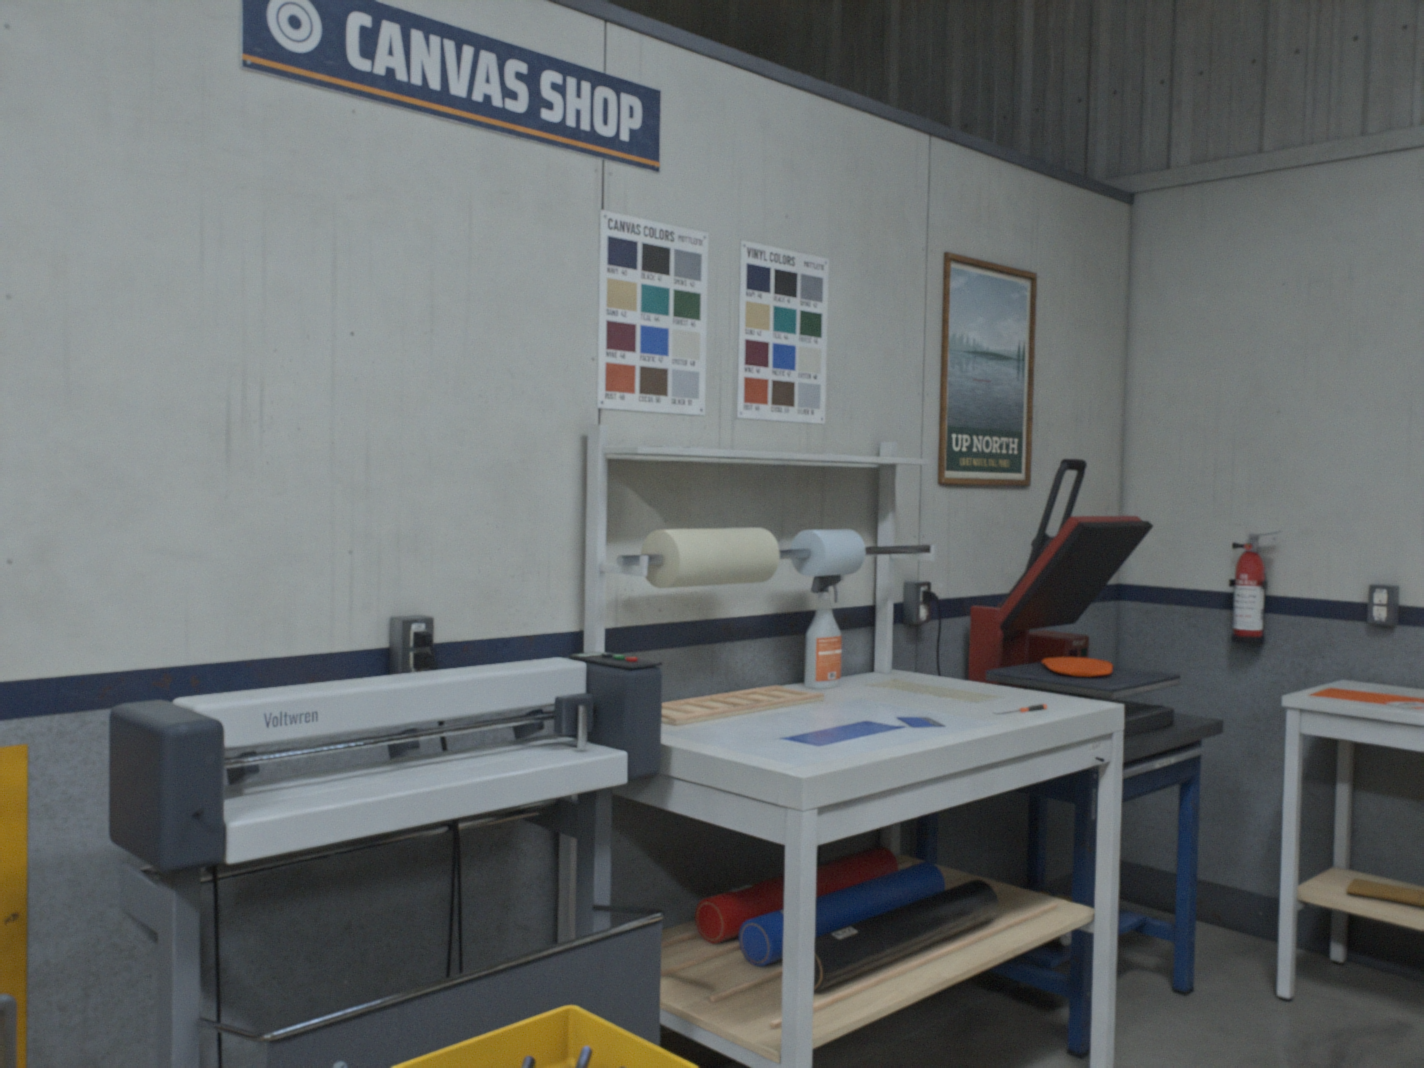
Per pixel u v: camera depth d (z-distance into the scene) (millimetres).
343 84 2261
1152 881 4292
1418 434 3690
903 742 2474
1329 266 3860
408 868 2425
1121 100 4349
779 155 3072
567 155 2621
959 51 4807
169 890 1822
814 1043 2281
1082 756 2847
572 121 2622
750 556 2745
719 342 2955
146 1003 2088
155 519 2064
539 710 2390
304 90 2214
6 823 1927
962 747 2496
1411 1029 3375
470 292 2469
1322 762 3892
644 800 2470
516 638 2581
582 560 2693
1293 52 3940
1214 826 4136
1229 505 4087
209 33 2094
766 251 3050
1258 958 3858
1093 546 3375
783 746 2413
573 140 2626
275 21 2169
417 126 2373
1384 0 3731
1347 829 3795
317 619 2271
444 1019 1906
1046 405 3982
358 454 2315
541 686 2294
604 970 2126
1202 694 4159
